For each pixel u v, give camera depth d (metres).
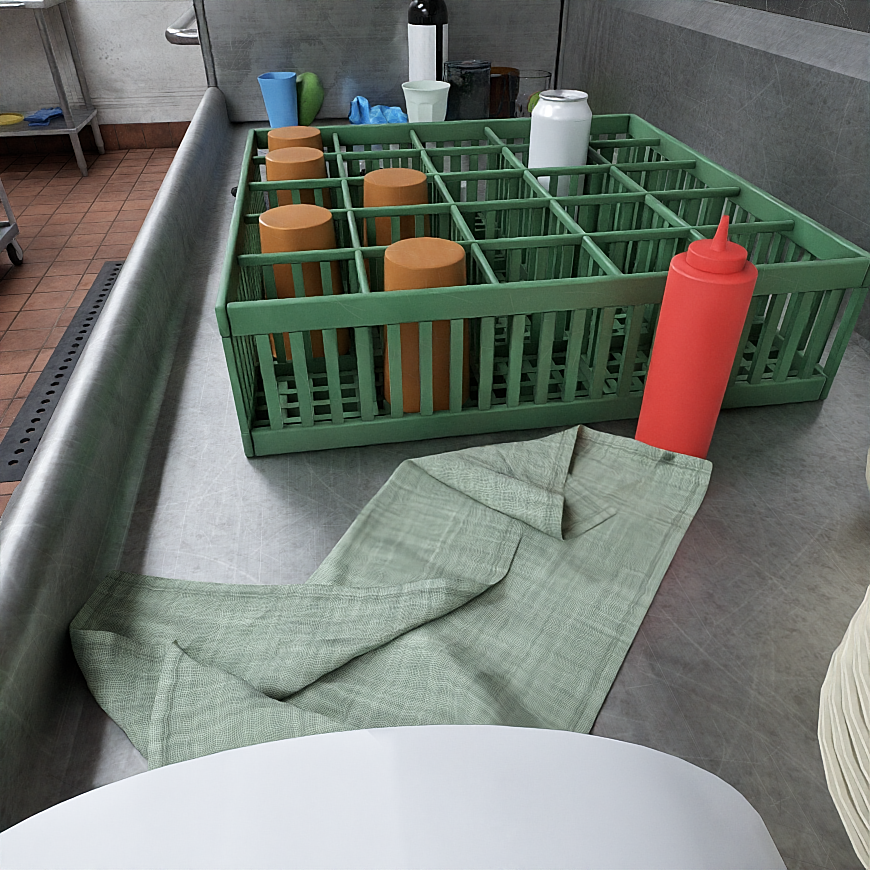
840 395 0.631
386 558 0.470
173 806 0.122
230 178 1.145
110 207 3.625
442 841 0.115
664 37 1.049
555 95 0.798
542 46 1.449
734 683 0.396
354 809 0.119
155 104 4.389
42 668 0.368
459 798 0.122
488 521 0.498
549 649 0.413
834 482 0.535
